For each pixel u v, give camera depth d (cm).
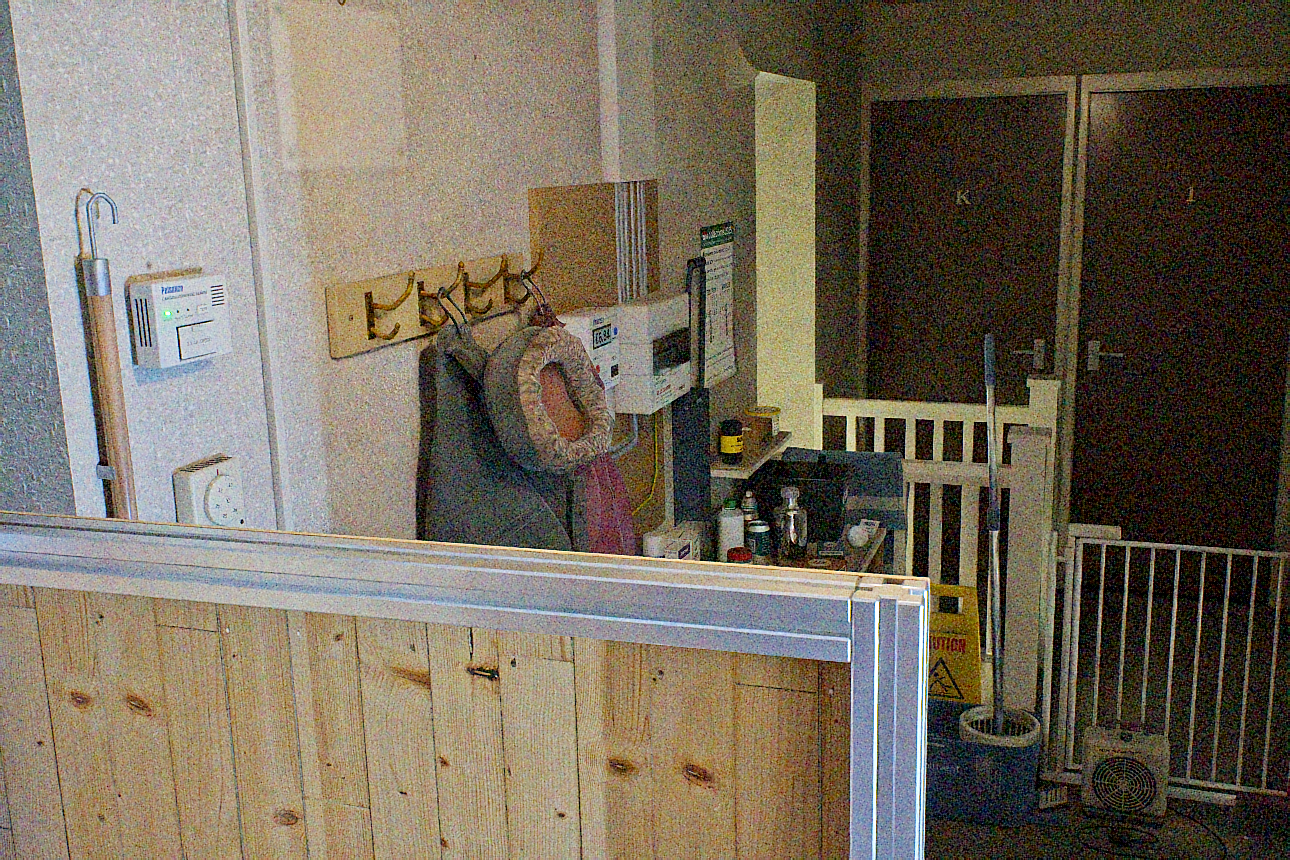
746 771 79.8
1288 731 393.7
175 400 138.4
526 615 77.6
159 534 87.9
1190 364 493.6
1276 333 481.0
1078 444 514.5
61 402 123.3
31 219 119.7
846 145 485.2
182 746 93.3
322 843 91.3
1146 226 488.4
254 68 148.4
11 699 97.4
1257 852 327.6
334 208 165.1
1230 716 404.9
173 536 87.6
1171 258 487.8
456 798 86.9
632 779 82.4
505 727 84.5
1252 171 472.1
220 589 84.2
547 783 84.5
